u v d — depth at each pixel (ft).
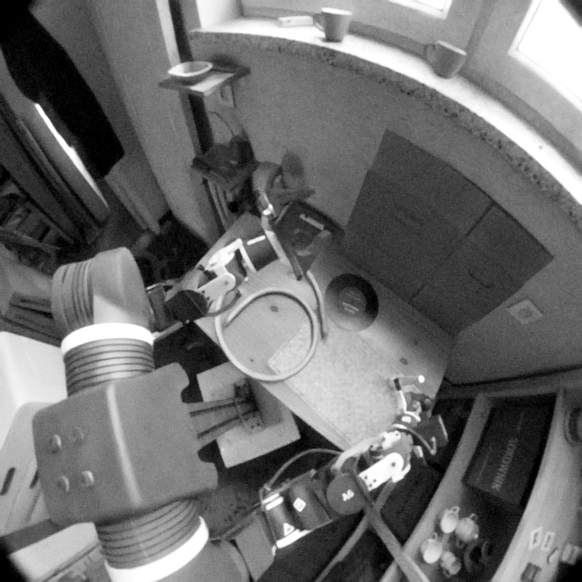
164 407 0.608
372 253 2.107
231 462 2.400
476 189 1.188
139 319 0.693
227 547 0.562
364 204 1.843
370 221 1.909
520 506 1.194
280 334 2.076
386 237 1.903
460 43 0.886
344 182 2.029
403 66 0.981
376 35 1.216
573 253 0.895
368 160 1.675
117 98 2.730
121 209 5.807
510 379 2.173
